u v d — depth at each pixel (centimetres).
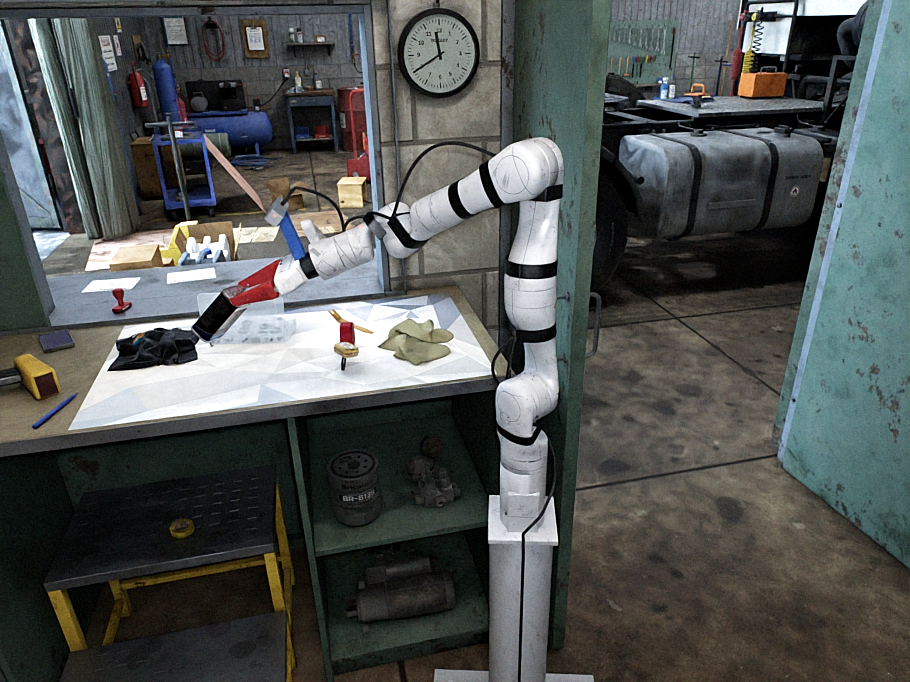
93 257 544.7
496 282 208.3
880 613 206.7
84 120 532.9
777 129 428.3
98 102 533.9
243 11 161.3
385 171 185.7
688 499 257.5
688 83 1127.4
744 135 435.0
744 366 355.5
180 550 170.0
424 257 199.2
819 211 459.6
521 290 110.4
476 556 210.8
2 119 572.4
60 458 197.9
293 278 122.5
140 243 578.1
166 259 453.0
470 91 182.0
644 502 256.3
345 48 980.6
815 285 251.7
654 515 249.5
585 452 286.8
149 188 718.4
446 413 223.7
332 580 209.8
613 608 210.2
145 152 702.6
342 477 166.9
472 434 194.6
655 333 395.0
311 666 193.0
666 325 405.2
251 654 169.2
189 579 224.4
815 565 225.3
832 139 440.9
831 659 192.2
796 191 425.2
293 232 122.7
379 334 173.3
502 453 126.4
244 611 211.7
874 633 200.0
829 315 238.2
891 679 186.1
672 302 438.1
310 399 143.8
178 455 206.7
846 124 228.7
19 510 171.5
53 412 139.4
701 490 262.3
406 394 147.9
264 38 948.2
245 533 175.3
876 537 232.6
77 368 158.9
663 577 221.6
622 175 407.8
